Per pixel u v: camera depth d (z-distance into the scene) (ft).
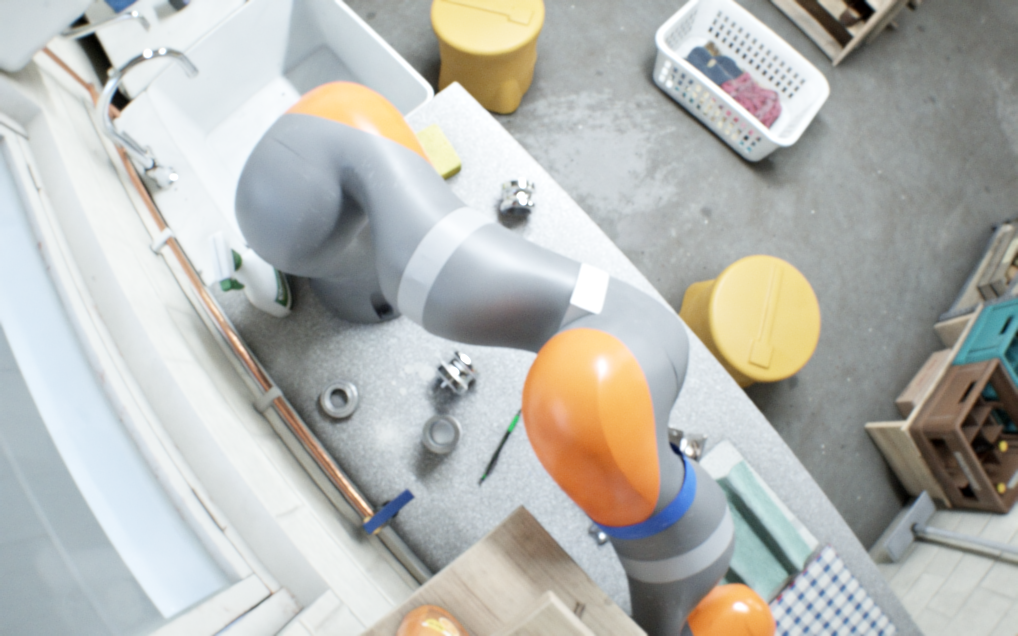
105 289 2.229
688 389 3.348
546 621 0.862
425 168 2.049
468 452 3.275
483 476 3.232
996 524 4.307
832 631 3.064
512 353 3.367
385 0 7.053
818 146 6.818
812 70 6.071
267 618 1.732
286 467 2.643
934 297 6.527
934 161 6.868
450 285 1.851
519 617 0.894
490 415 3.310
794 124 6.304
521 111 6.789
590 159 6.703
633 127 6.783
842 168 6.778
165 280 2.883
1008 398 4.602
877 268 6.568
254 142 4.779
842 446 6.205
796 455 6.187
